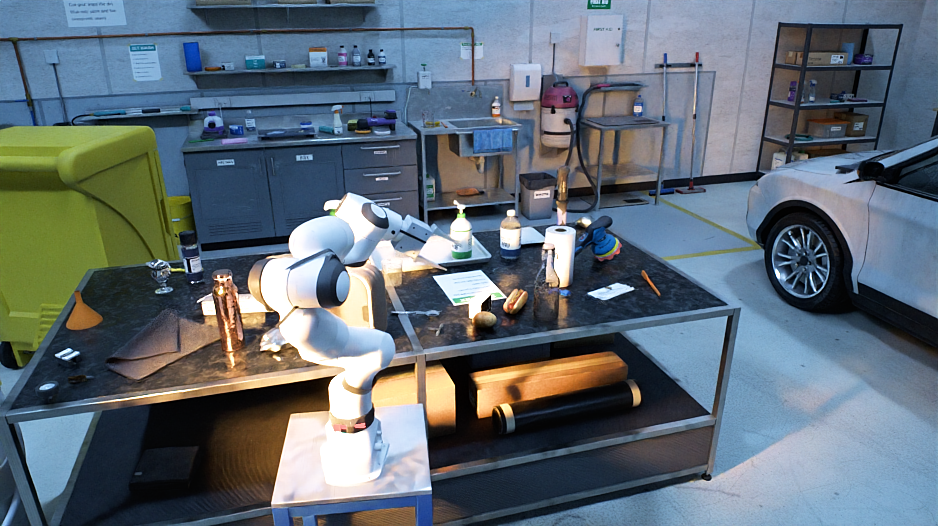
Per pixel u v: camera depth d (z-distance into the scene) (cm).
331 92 566.0
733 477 268.7
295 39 543.5
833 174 384.5
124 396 185.2
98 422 255.2
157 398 186.8
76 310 225.4
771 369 348.9
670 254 512.6
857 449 283.9
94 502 212.7
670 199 660.0
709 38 650.9
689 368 350.5
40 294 329.1
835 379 338.4
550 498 246.7
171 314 232.5
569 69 621.1
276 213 525.5
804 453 282.3
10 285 329.1
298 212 529.9
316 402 267.7
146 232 342.5
